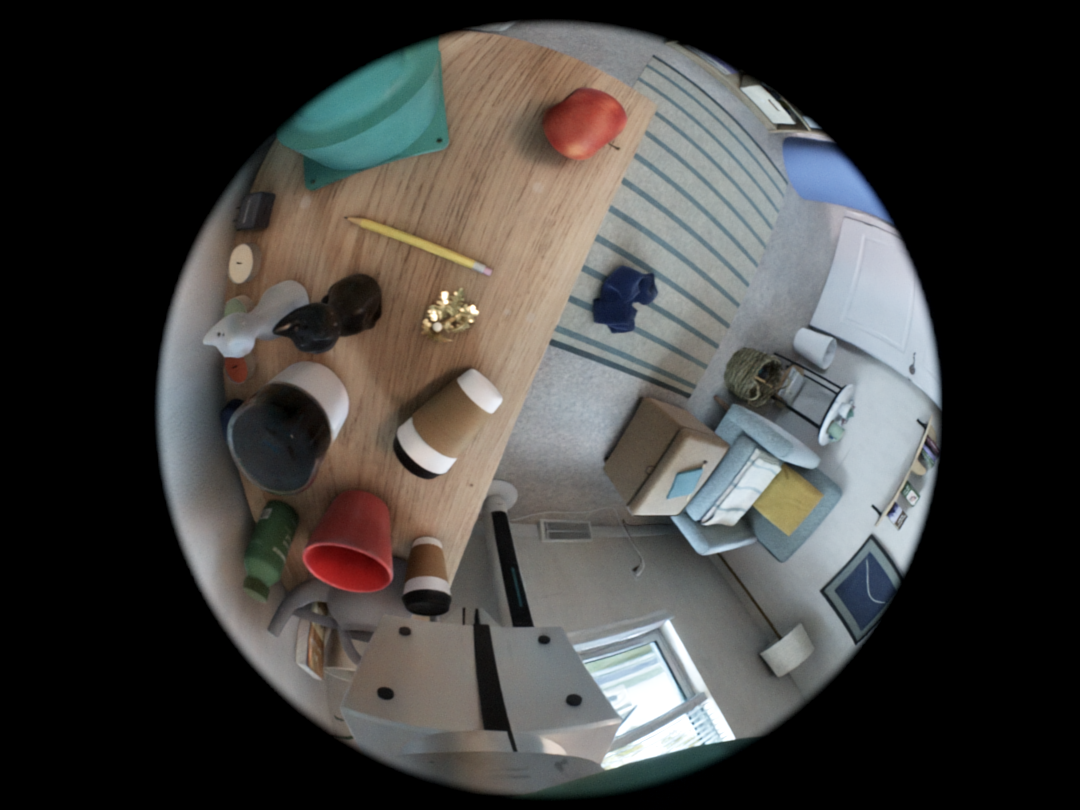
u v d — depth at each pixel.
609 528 1.930
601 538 1.826
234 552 0.220
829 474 1.354
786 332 1.520
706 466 1.204
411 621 0.111
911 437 0.803
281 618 0.217
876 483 1.013
